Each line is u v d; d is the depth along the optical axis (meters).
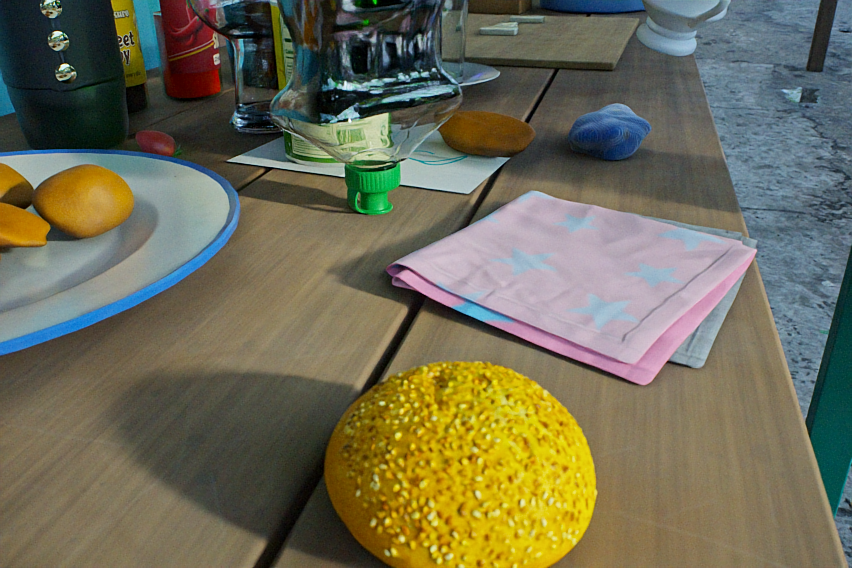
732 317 0.308
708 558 0.194
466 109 0.644
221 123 0.613
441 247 0.348
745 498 0.213
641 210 0.420
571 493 0.184
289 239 0.390
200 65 0.674
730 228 0.394
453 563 0.175
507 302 0.307
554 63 0.803
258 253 0.374
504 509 0.175
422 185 0.460
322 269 0.356
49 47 0.490
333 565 0.193
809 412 0.695
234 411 0.255
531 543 0.177
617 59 0.819
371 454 0.189
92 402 0.261
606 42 0.903
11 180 0.398
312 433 0.243
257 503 0.215
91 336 0.302
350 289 0.337
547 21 1.086
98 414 0.254
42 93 0.505
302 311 0.319
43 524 0.208
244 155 0.523
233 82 0.764
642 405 0.254
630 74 0.770
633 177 0.472
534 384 0.212
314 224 0.408
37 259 0.358
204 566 0.194
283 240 0.389
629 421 0.246
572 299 0.306
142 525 0.207
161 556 0.197
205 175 0.426
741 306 0.316
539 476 0.181
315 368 0.278
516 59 0.814
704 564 0.192
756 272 0.346
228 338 0.299
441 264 0.334
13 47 0.492
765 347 0.287
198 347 0.293
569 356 0.279
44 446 0.239
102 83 0.522
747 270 0.348
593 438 0.238
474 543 0.174
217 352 0.289
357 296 0.330
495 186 0.460
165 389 0.267
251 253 0.374
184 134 0.583
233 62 0.745
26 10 0.481
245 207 0.434
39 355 0.289
